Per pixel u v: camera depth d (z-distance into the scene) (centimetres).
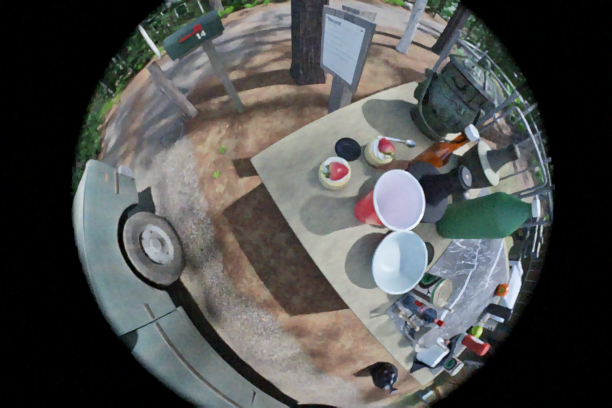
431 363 18.3
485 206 19.1
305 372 99.6
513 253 120.6
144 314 38.2
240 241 133.4
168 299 69.9
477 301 28.6
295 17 87.3
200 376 34.7
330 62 51.7
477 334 19.4
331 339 112.6
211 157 151.0
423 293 26.2
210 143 154.8
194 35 49.7
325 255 34.7
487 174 27.0
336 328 115.9
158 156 152.8
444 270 32.9
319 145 40.4
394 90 46.4
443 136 40.0
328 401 80.7
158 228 104.6
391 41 223.8
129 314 26.3
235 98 139.6
